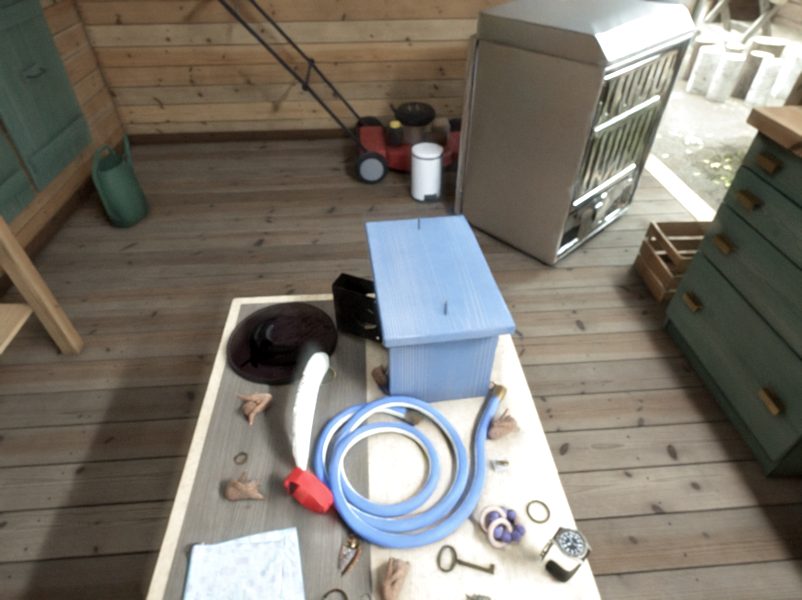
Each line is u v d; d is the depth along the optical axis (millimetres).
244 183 2868
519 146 2033
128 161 2640
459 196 2438
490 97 2027
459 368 804
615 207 2453
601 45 1625
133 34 2859
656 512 1374
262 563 654
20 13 2197
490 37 1913
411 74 3122
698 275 1681
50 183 2450
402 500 725
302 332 978
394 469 764
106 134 3000
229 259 2293
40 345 1871
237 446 794
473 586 637
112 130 3074
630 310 2018
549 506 718
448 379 820
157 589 635
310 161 3090
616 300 2067
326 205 2673
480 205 2359
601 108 1779
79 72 2749
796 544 1308
